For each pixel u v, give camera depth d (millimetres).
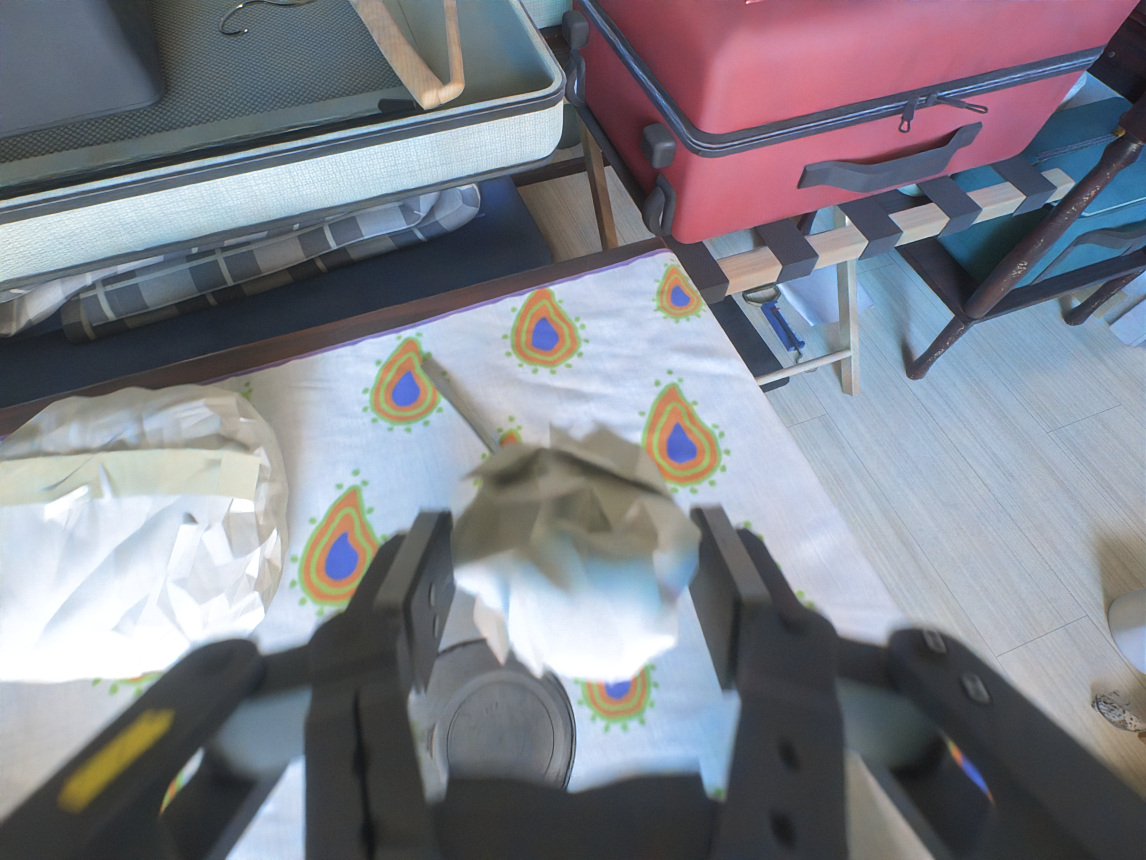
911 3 504
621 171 727
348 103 491
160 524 255
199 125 473
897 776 87
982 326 1254
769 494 337
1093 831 60
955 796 84
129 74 451
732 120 518
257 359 383
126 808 65
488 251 587
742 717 68
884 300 1288
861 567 314
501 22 538
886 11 498
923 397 1162
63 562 245
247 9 585
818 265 677
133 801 66
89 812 64
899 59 527
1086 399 1164
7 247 394
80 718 278
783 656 84
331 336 393
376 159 434
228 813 83
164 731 74
